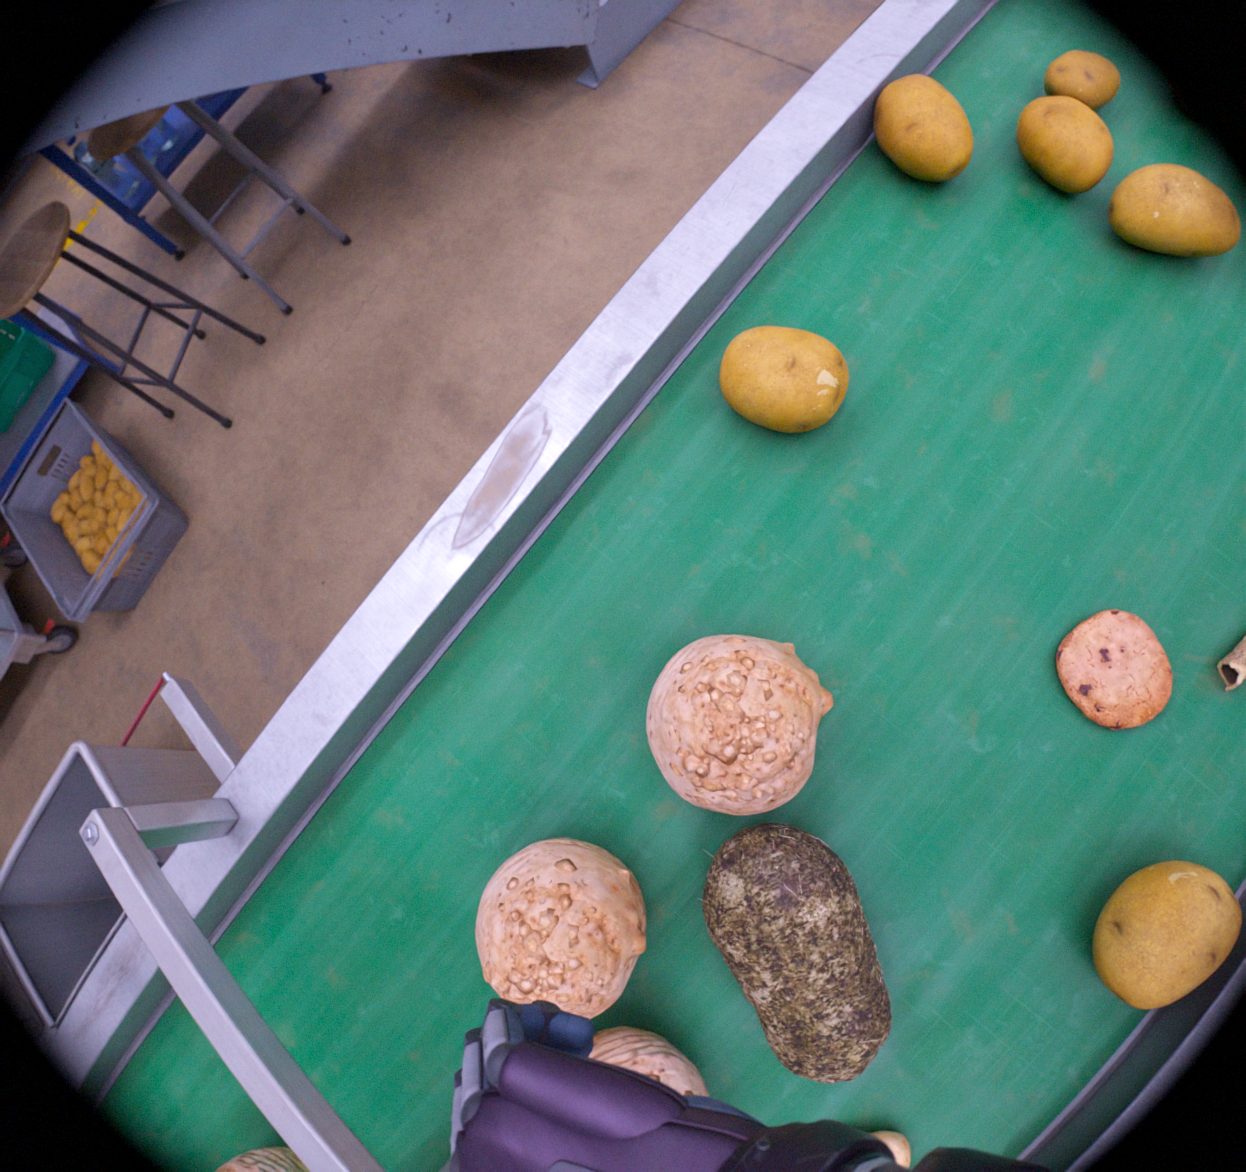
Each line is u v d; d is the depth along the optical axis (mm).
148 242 2081
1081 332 478
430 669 563
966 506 475
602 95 1704
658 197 1584
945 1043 404
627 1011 458
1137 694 407
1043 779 425
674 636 508
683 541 522
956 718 447
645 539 530
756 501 514
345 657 517
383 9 1162
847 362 519
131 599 1701
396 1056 490
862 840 446
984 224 515
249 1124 506
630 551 531
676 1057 390
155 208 2119
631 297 522
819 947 360
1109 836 407
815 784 461
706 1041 441
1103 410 463
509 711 527
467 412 1584
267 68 1082
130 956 513
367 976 510
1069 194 502
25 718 1770
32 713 1765
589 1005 373
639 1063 376
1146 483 445
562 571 541
